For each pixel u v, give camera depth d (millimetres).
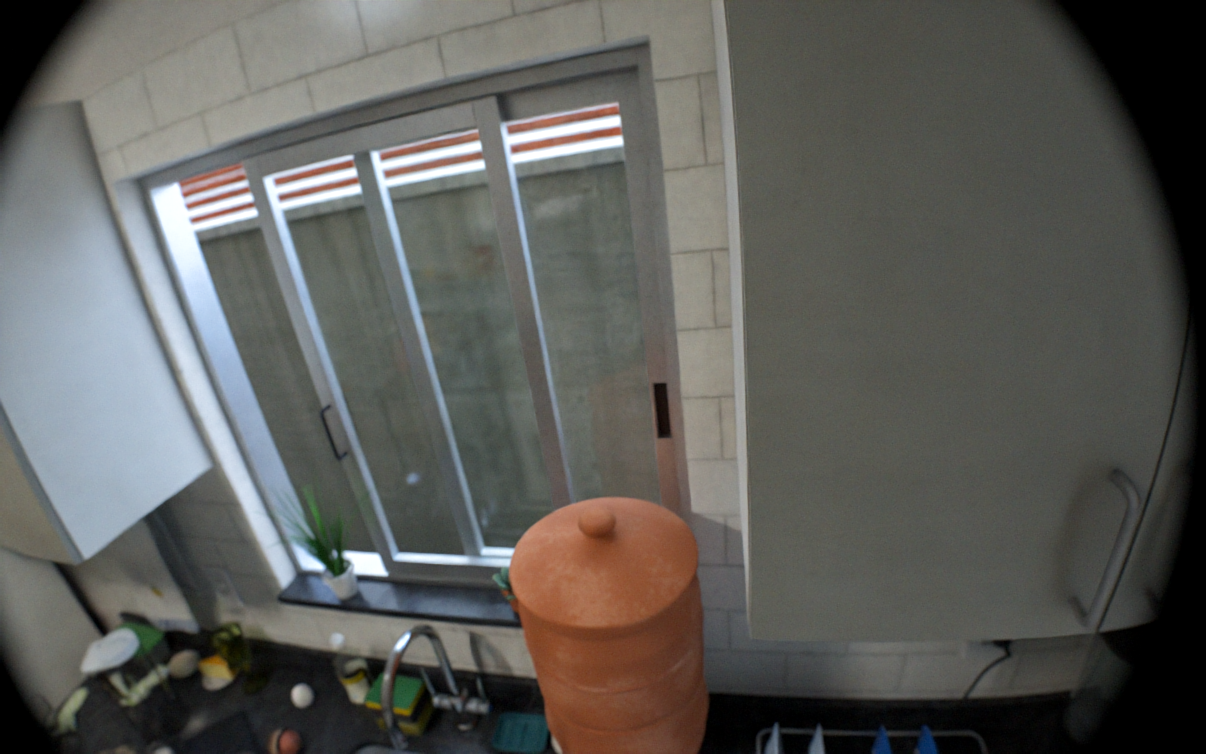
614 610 598
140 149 780
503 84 682
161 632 1354
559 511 786
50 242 736
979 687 858
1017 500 377
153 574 1149
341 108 705
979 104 282
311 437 2589
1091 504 363
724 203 636
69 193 762
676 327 770
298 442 2625
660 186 695
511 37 608
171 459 947
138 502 876
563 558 666
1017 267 314
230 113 723
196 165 830
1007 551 396
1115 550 339
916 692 892
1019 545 392
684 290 691
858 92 297
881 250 331
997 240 310
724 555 854
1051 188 290
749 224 343
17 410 686
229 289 2330
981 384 349
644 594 610
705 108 597
